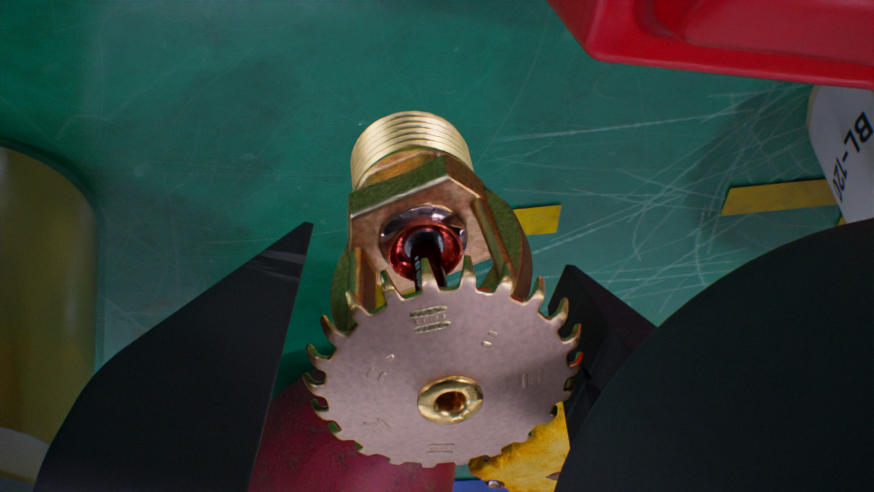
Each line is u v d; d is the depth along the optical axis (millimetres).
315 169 276
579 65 261
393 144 191
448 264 188
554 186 296
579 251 321
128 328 319
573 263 325
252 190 279
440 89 261
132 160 264
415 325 153
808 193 314
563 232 313
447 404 162
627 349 160
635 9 182
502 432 168
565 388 167
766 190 310
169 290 307
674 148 290
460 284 151
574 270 183
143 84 246
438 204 184
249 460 115
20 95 243
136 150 262
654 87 271
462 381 157
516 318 155
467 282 151
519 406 165
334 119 263
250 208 285
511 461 380
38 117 249
